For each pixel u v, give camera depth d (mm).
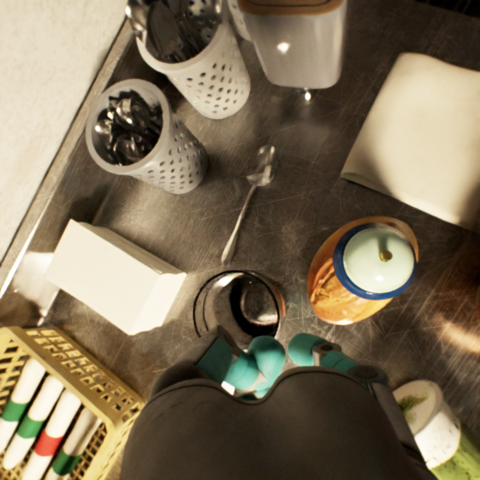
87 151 466
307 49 323
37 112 422
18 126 411
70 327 547
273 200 464
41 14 370
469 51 408
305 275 444
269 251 460
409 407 351
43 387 509
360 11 450
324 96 455
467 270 391
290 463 86
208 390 103
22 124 413
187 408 97
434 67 405
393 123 414
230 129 492
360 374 182
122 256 436
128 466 93
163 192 516
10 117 397
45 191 456
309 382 100
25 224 462
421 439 317
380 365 409
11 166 429
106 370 515
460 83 401
